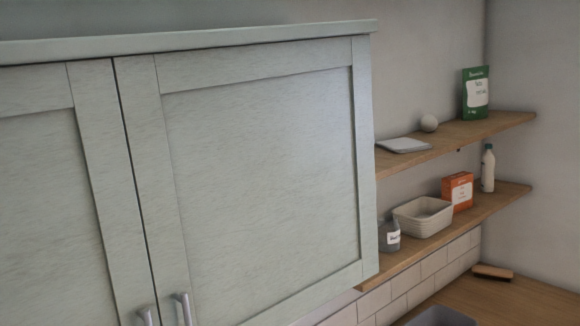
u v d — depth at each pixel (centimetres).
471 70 180.9
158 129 74.8
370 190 112.8
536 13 179.1
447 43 179.2
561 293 192.6
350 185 108.9
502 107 197.8
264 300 96.6
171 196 78.1
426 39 170.0
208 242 85.3
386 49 156.2
